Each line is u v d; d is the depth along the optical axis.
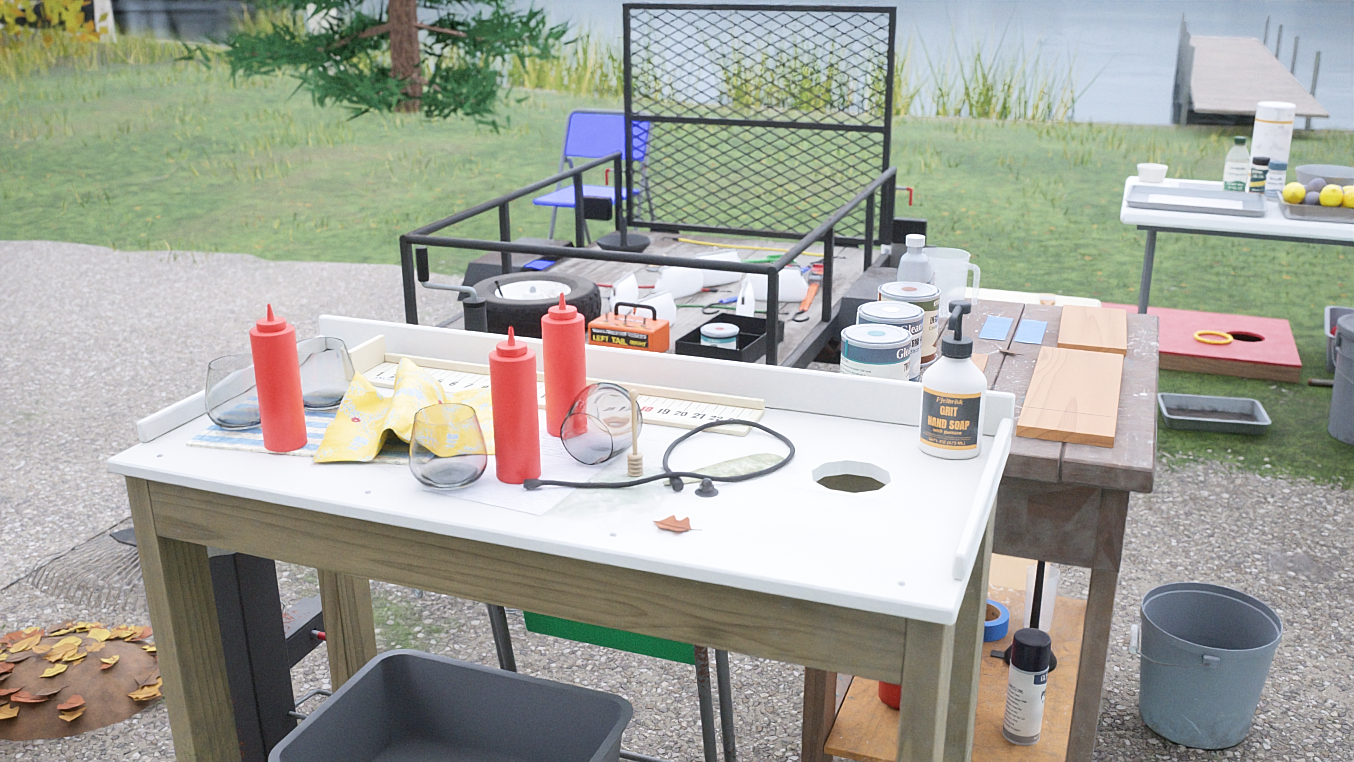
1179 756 2.404
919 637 1.241
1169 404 4.189
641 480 1.468
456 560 1.429
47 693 2.523
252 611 2.097
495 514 1.411
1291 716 2.520
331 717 1.897
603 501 1.440
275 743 2.198
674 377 1.759
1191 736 2.413
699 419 1.662
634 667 2.730
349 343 1.949
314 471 1.529
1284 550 3.212
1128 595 3.004
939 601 1.218
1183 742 2.427
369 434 1.616
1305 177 3.808
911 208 7.223
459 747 2.032
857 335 1.887
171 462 1.557
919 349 2.010
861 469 1.548
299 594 3.043
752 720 2.540
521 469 1.479
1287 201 3.633
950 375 1.516
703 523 1.386
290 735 1.823
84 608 2.977
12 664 2.604
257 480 1.504
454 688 2.014
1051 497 1.796
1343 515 3.394
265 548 1.535
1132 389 2.014
